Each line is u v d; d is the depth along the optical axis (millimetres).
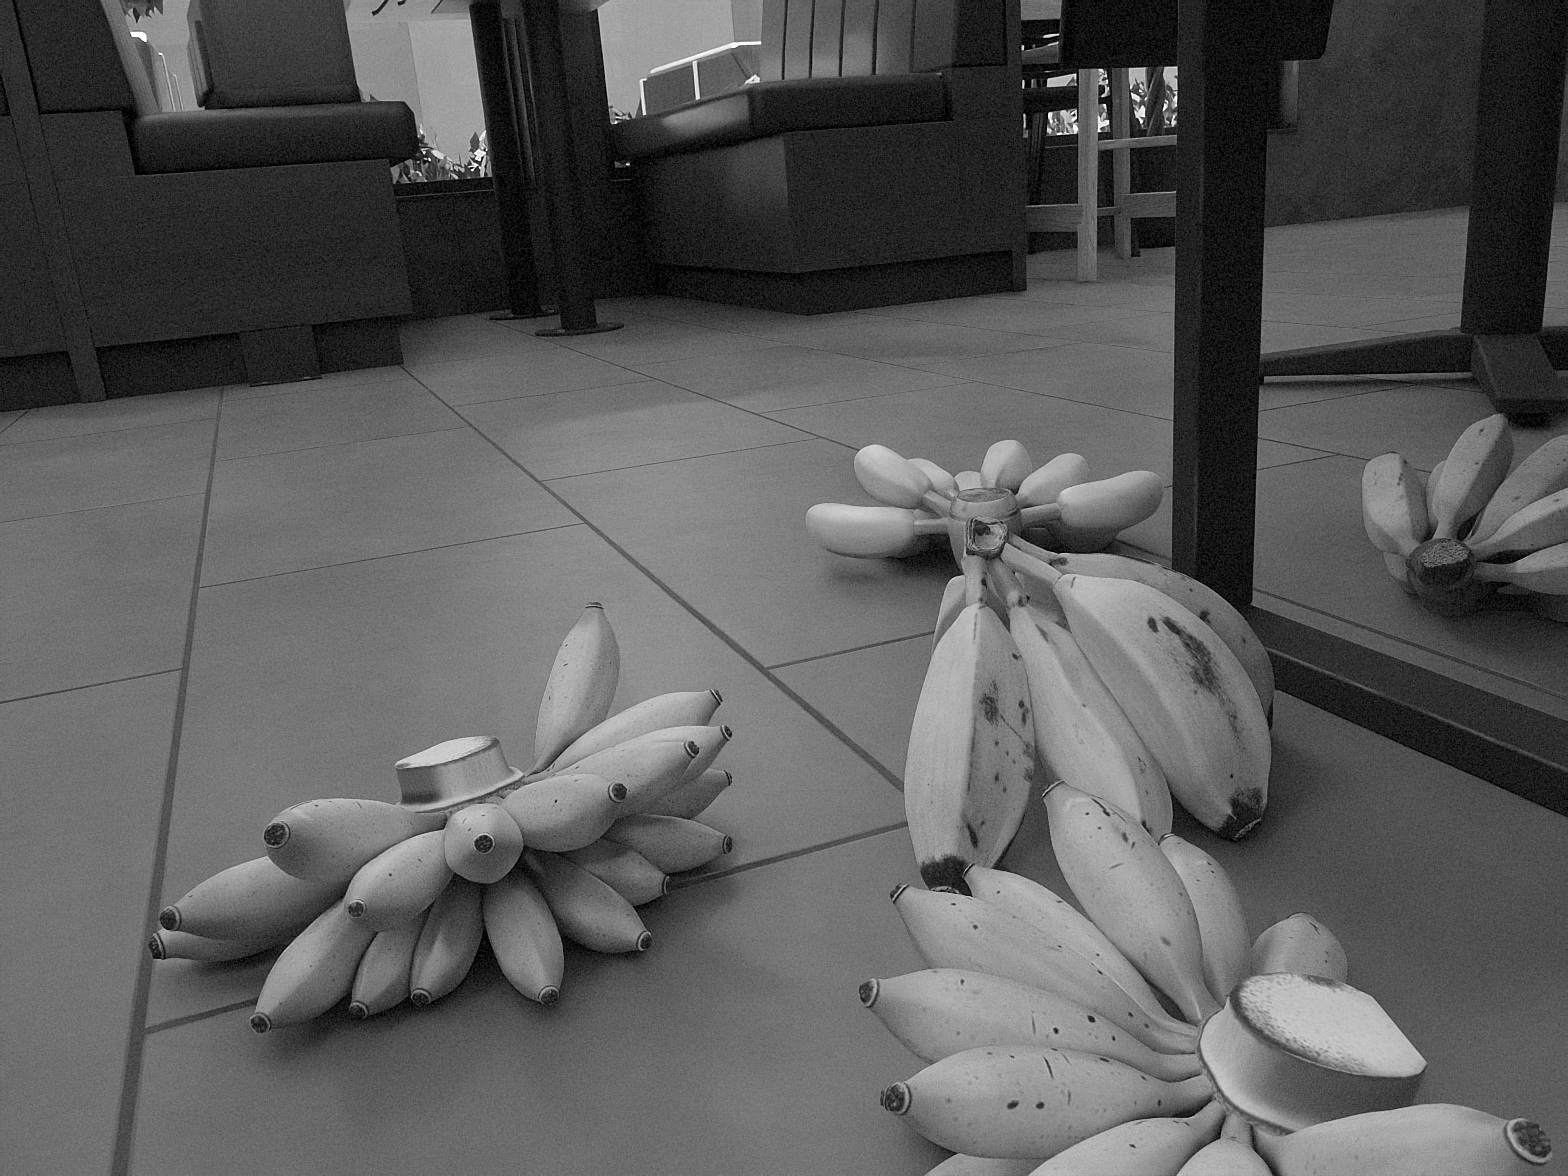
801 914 472
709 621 805
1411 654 663
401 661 778
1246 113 615
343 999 443
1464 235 3345
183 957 462
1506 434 725
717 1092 382
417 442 1539
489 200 3437
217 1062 415
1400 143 4530
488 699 706
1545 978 402
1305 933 385
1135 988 338
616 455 1359
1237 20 601
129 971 471
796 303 2705
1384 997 399
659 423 1532
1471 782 527
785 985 430
